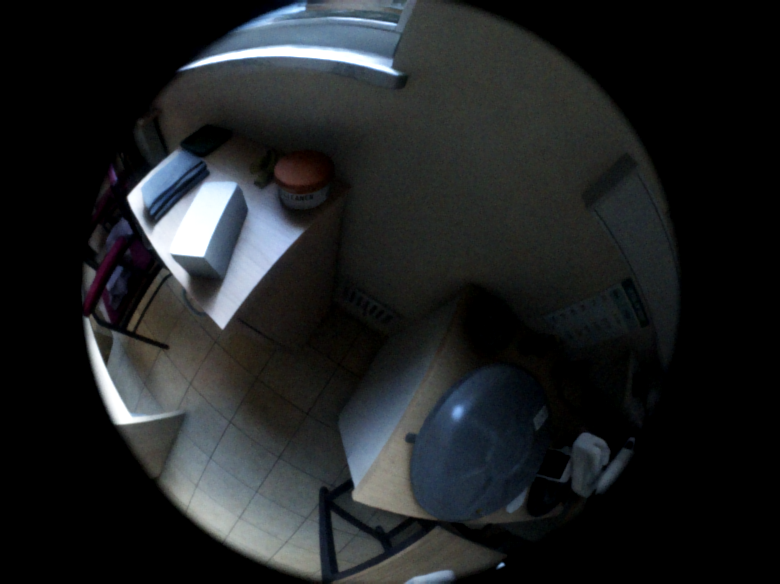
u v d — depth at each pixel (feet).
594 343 1.148
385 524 2.368
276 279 1.194
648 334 0.695
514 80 0.426
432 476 0.768
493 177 0.842
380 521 2.387
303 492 2.377
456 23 0.305
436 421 0.930
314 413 2.996
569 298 1.072
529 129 0.564
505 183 0.830
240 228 1.038
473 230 1.160
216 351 2.889
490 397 0.952
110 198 1.082
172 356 2.554
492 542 2.068
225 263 0.929
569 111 0.389
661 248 0.343
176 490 1.391
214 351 2.877
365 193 1.357
